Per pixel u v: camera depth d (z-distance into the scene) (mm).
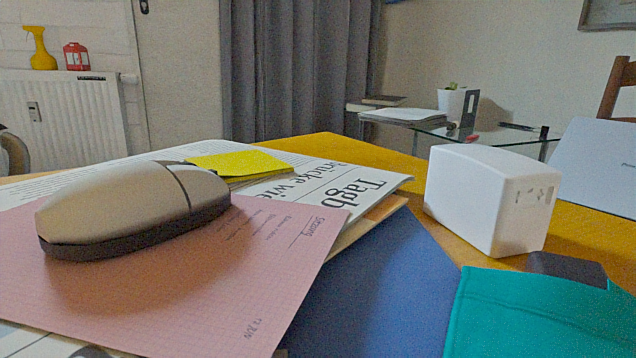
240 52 1936
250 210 244
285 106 2057
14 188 273
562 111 1276
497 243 236
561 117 1281
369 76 2152
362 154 486
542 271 192
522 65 1388
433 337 162
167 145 2172
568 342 160
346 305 180
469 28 1585
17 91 1781
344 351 152
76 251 173
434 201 292
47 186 278
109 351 129
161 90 2066
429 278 205
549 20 1281
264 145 513
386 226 266
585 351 157
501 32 1451
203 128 2190
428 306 182
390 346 156
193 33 2010
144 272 173
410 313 176
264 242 203
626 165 905
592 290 173
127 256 186
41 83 1789
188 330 137
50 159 1911
